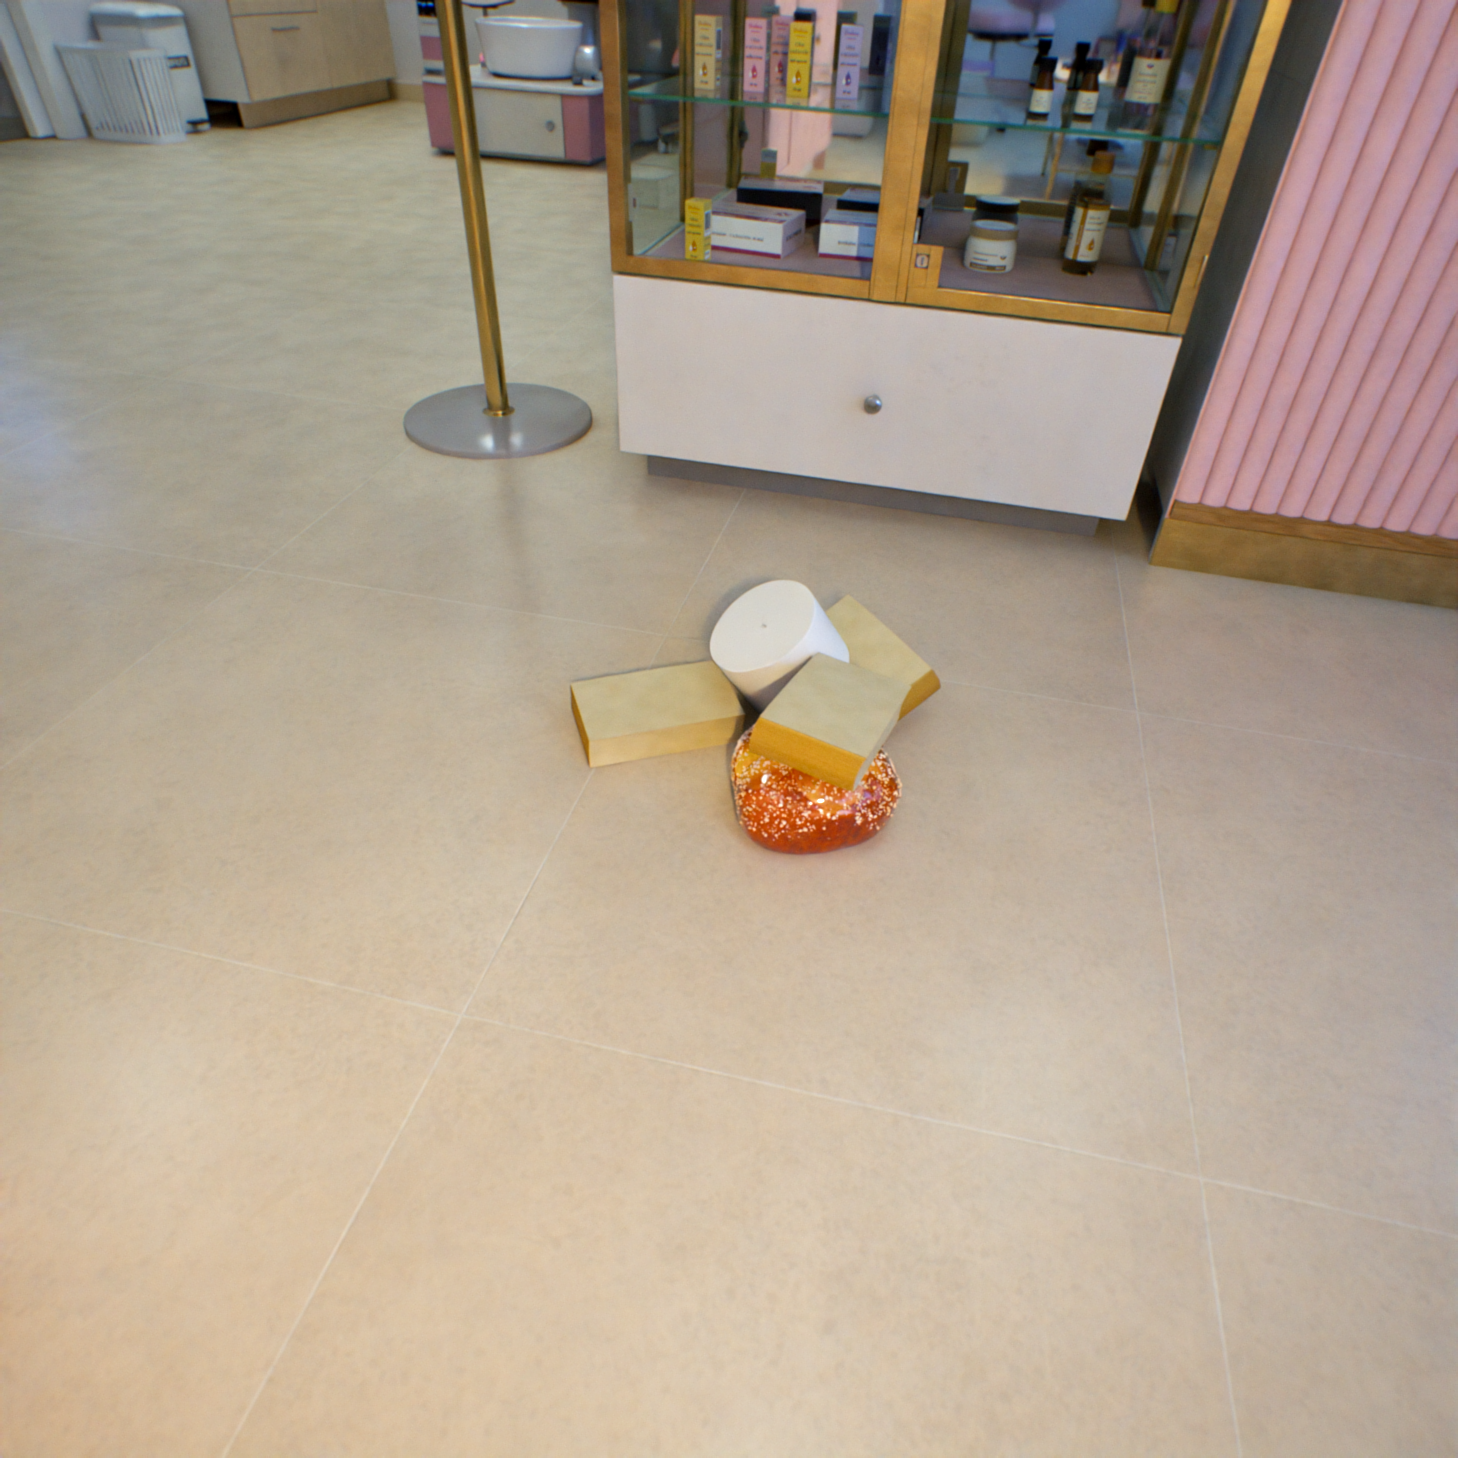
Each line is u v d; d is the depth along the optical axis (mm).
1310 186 1153
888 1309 655
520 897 921
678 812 1021
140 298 2284
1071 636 1323
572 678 1195
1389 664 1307
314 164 3638
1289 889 975
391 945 870
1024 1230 700
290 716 1113
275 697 1139
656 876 950
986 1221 704
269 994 824
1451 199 1132
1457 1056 832
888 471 1498
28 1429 583
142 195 3103
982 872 975
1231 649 1317
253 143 3911
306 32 4311
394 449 1690
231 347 2054
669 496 1595
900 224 1277
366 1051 787
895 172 1241
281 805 1001
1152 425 1371
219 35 3953
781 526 1531
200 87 4037
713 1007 837
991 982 870
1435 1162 756
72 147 3644
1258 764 1128
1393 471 1326
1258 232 1211
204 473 1585
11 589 1291
